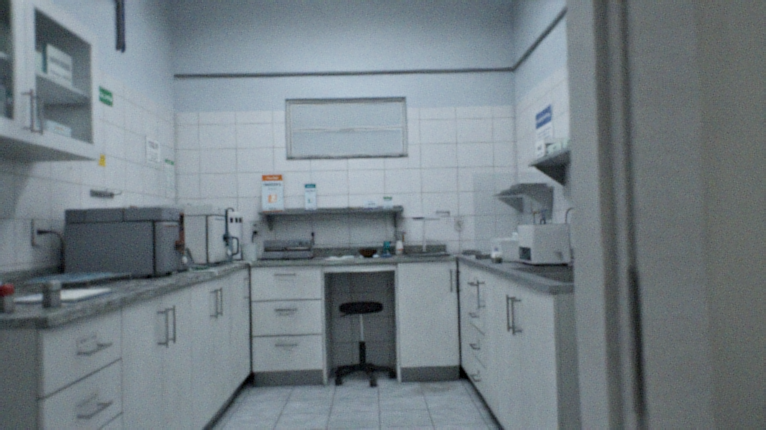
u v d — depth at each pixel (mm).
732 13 588
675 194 570
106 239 2947
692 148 571
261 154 4911
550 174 3756
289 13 4958
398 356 4319
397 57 4968
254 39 4945
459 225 4918
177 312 2724
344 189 4918
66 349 1744
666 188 570
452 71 4950
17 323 1625
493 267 3057
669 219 569
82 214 2948
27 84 2278
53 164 3024
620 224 590
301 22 4958
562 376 2075
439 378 4371
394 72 4937
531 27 4450
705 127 584
